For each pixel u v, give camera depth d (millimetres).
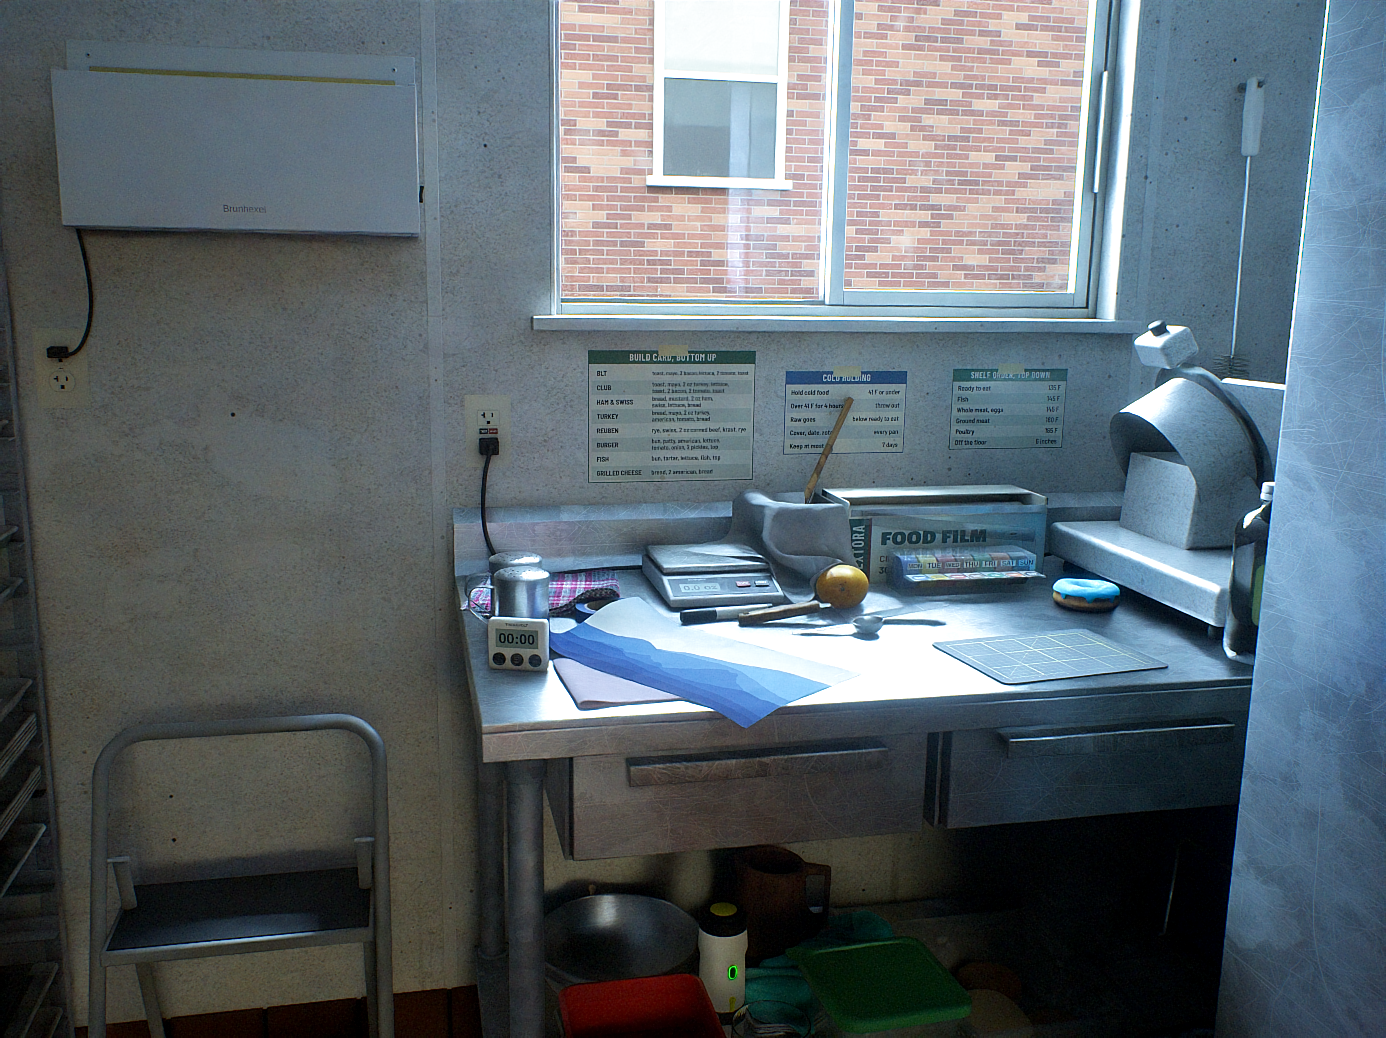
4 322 1752
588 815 1401
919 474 2184
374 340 1941
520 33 1899
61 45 1769
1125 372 2232
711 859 2243
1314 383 1158
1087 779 1535
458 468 2008
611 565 2033
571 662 1519
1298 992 1203
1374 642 1095
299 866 2080
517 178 1940
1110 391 2233
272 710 2019
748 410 2093
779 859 2086
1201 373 1885
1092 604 1803
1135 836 2433
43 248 1815
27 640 1842
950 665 1557
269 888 1858
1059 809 1535
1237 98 2175
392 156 1791
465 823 2129
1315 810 1173
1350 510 1119
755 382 2087
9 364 1768
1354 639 1118
